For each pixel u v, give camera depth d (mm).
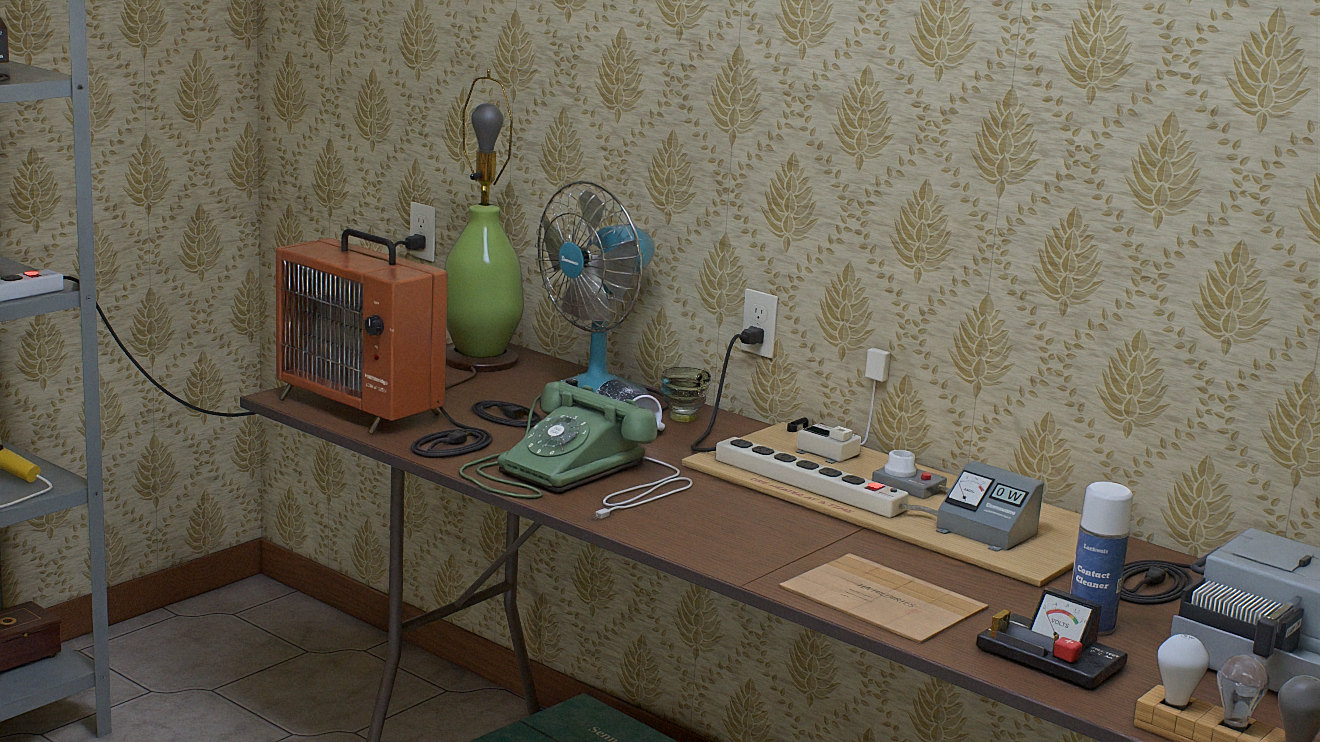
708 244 3262
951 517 2751
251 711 3682
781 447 3077
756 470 2944
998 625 2380
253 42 3947
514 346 3585
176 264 3929
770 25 3082
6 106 3529
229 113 3943
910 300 3012
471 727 3671
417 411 3073
